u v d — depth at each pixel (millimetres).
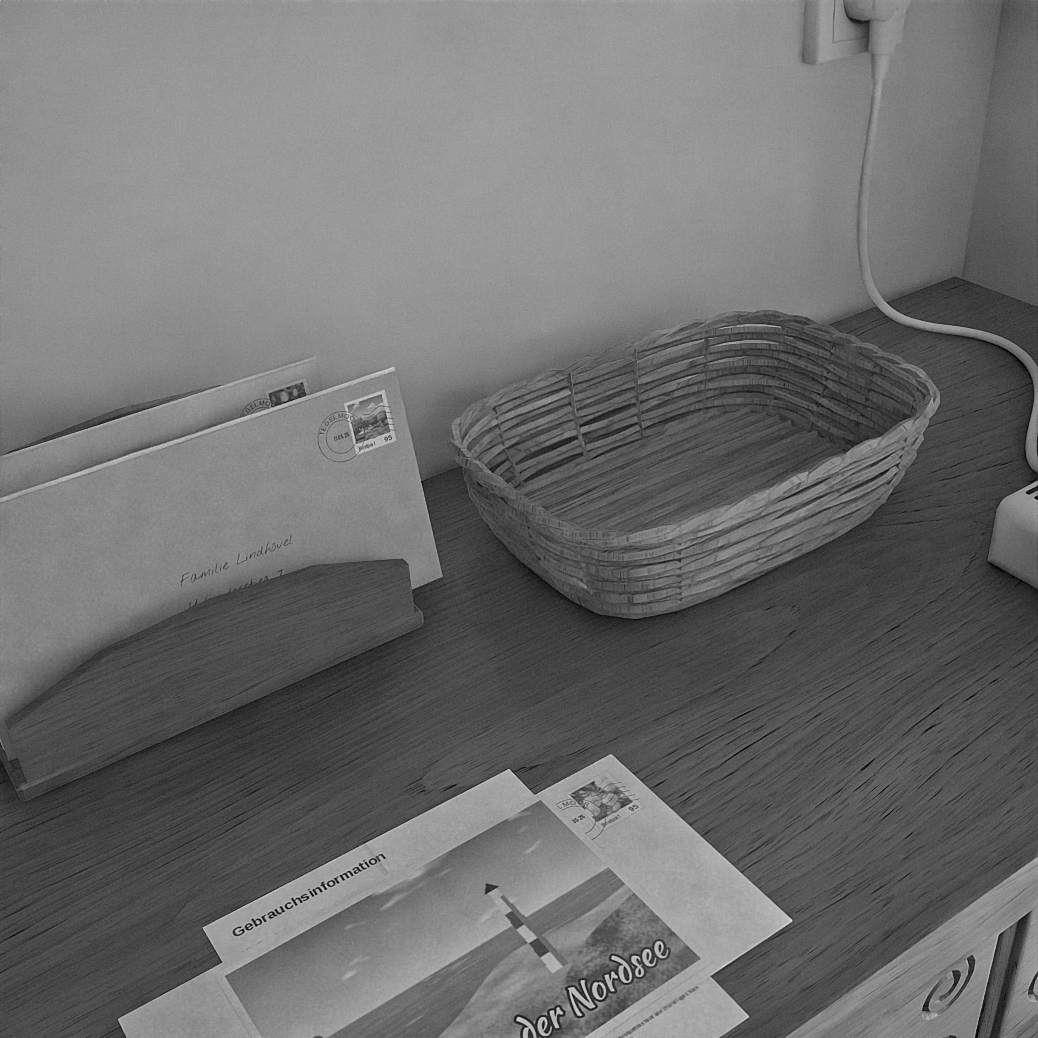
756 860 499
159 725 568
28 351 601
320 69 622
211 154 609
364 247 679
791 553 656
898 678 583
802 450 744
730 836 509
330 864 507
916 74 862
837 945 464
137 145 588
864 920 472
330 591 590
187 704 571
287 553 601
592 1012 443
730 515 594
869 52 792
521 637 622
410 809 531
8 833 531
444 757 555
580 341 795
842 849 501
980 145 933
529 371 782
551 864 500
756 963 459
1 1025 453
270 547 596
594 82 716
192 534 574
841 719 563
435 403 751
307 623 590
